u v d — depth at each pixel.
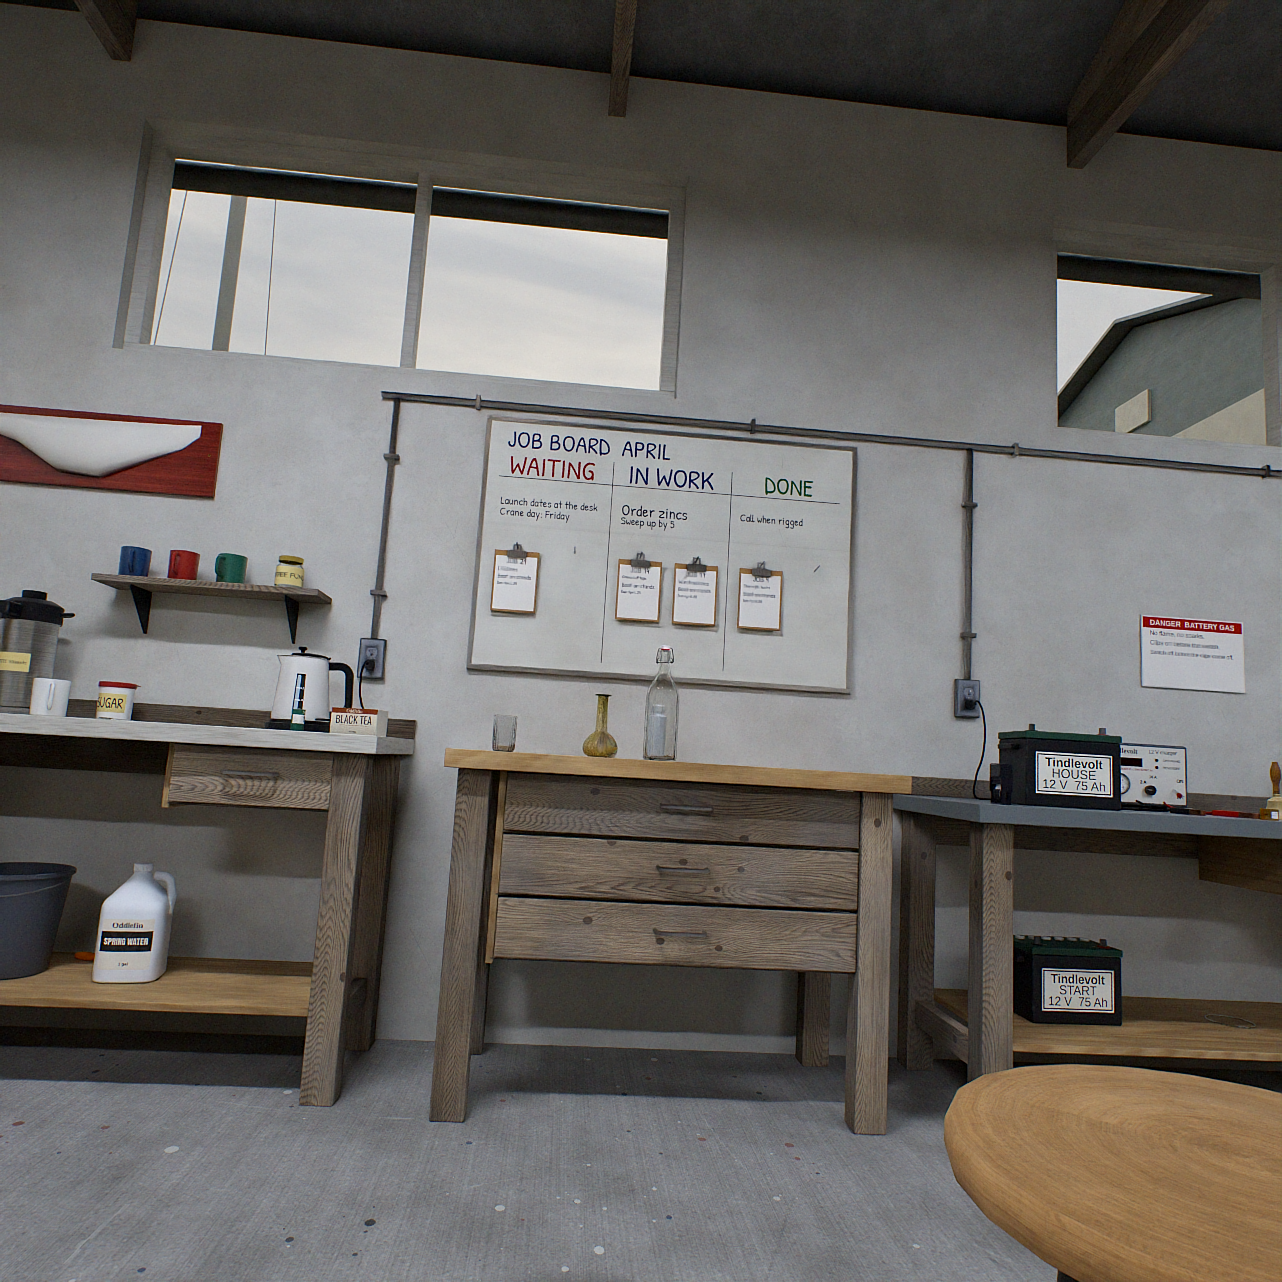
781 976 2.733
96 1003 2.103
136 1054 2.375
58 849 2.609
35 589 2.696
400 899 2.670
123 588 2.682
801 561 2.886
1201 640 2.976
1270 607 3.020
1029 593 2.955
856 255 3.057
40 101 2.889
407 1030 2.626
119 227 2.858
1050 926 2.821
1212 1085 0.612
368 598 2.775
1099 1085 0.598
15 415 2.683
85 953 2.449
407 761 2.722
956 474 2.987
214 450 2.774
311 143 2.991
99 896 2.603
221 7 2.989
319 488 2.805
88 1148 1.828
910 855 2.701
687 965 2.176
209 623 2.726
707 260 3.010
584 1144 1.987
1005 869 2.240
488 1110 2.143
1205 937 2.858
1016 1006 2.469
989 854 2.242
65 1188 1.665
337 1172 1.790
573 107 3.040
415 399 2.851
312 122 2.956
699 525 2.873
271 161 3.019
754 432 2.926
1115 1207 0.425
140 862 2.367
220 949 2.611
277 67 2.970
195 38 2.959
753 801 2.222
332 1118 2.045
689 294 2.989
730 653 2.829
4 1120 1.934
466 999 2.096
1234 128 3.258
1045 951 2.412
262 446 2.807
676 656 2.813
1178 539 3.023
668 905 2.174
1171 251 3.227
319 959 2.147
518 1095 2.248
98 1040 2.464
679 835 2.196
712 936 2.172
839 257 3.051
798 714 2.840
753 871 2.200
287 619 2.746
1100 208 3.158
